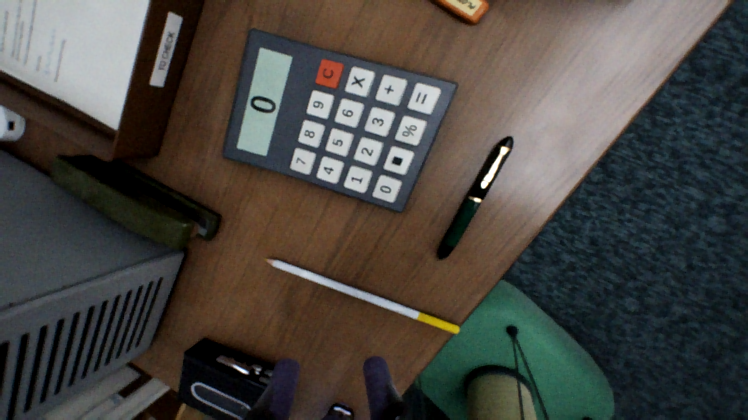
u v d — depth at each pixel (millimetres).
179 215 305
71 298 253
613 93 223
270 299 347
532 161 247
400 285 301
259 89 268
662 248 877
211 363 351
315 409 365
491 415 736
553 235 945
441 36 244
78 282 266
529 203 254
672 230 861
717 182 812
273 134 280
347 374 341
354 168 268
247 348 372
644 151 838
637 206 871
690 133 804
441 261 285
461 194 267
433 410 1195
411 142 251
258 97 270
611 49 218
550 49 227
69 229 316
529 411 766
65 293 249
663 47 210
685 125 803
